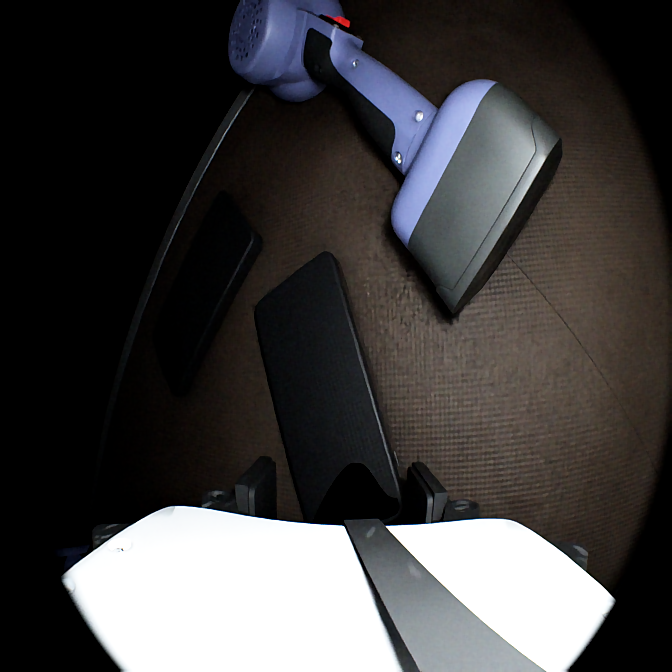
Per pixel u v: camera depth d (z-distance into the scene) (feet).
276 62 0.588
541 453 0.493
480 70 0.603
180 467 0.866
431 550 0.171
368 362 0.630
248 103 0.902
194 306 0.817
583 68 0.479
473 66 0.611
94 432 6.267
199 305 0.808
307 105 0.795
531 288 0.532
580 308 0.483
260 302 0.718
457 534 0.193
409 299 0.633
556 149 0.305
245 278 0.802
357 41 0.550
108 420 1.120
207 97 5.282
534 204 0.449
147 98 6.940
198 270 0.825
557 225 0.515
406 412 0.613
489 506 0.524
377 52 0.723
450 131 0.363
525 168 0.308
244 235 0.762
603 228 0.465
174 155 5.498
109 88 10.336
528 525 0.484
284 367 0.674
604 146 0.461
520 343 0.534
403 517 0.591
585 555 0.188
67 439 7.713
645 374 0.396
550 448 0.486
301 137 0.788
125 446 1.036
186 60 6.134
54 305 9.925
